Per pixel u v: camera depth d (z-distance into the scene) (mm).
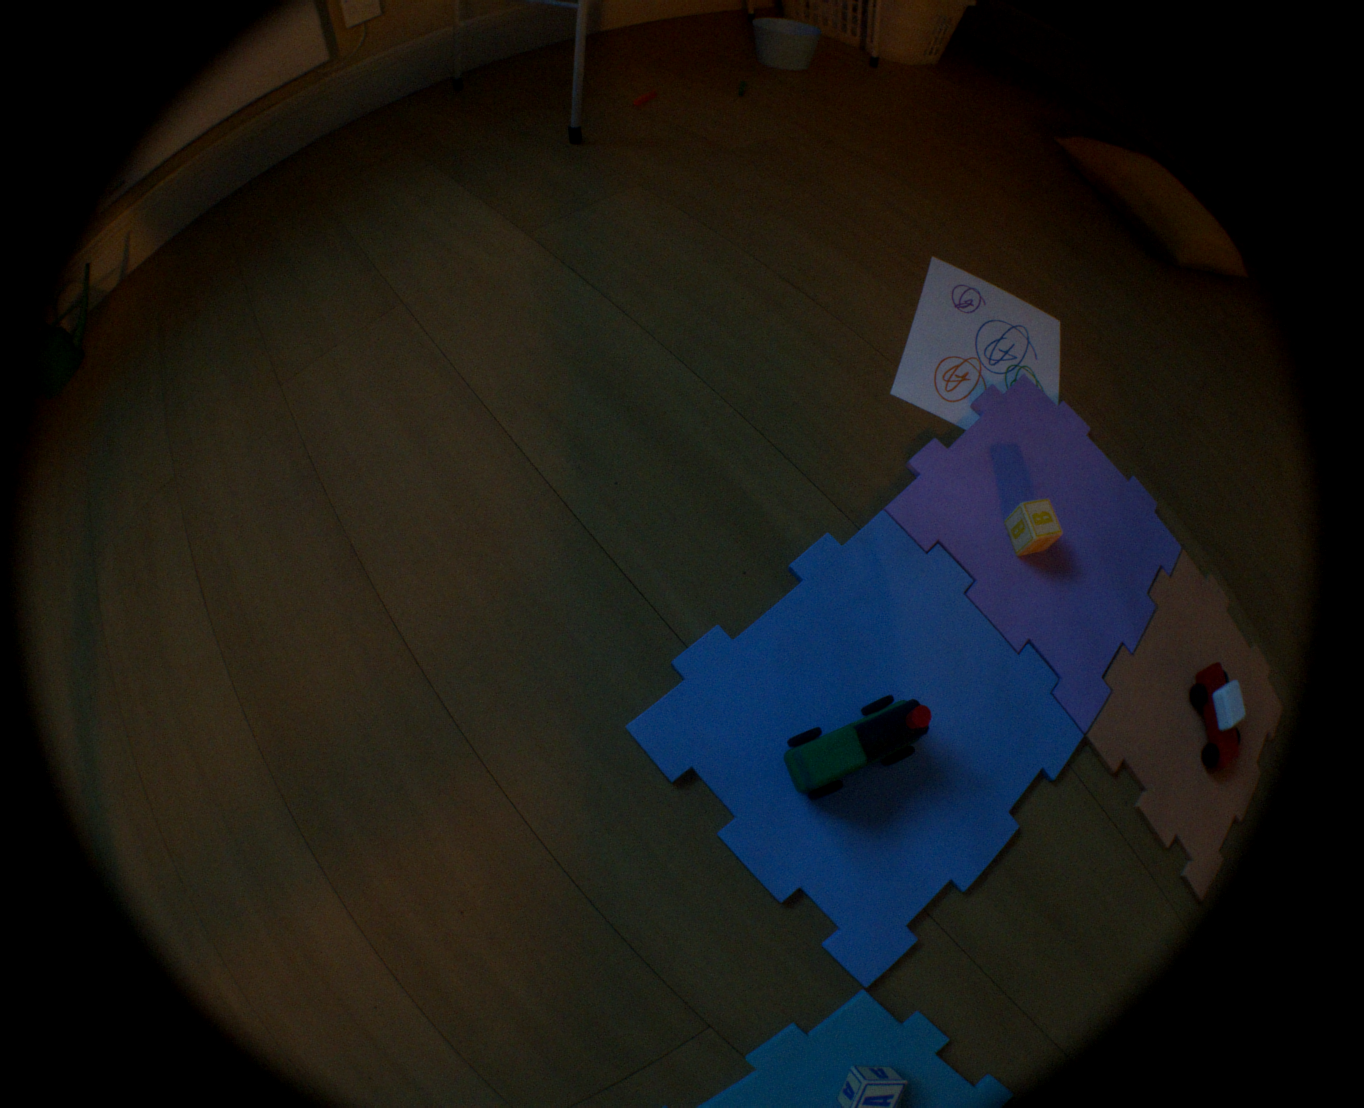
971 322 660
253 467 571
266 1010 324
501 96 968
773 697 462
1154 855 381
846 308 659
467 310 660
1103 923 359
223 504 551
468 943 381
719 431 580
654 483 555
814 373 613
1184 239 707
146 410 624
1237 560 518
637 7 1165
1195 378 655
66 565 515
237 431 595
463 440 578
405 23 867
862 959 367
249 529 537
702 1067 335
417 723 460
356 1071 309
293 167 910
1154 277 769
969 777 428
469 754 450
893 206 770
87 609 490
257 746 441
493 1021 350
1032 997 337
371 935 376
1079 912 369
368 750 447
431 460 568
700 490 552
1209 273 824
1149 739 426
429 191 794
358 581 513
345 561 522
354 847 410
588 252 702
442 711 465
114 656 467
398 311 666
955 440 580
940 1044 322
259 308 694
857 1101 277
